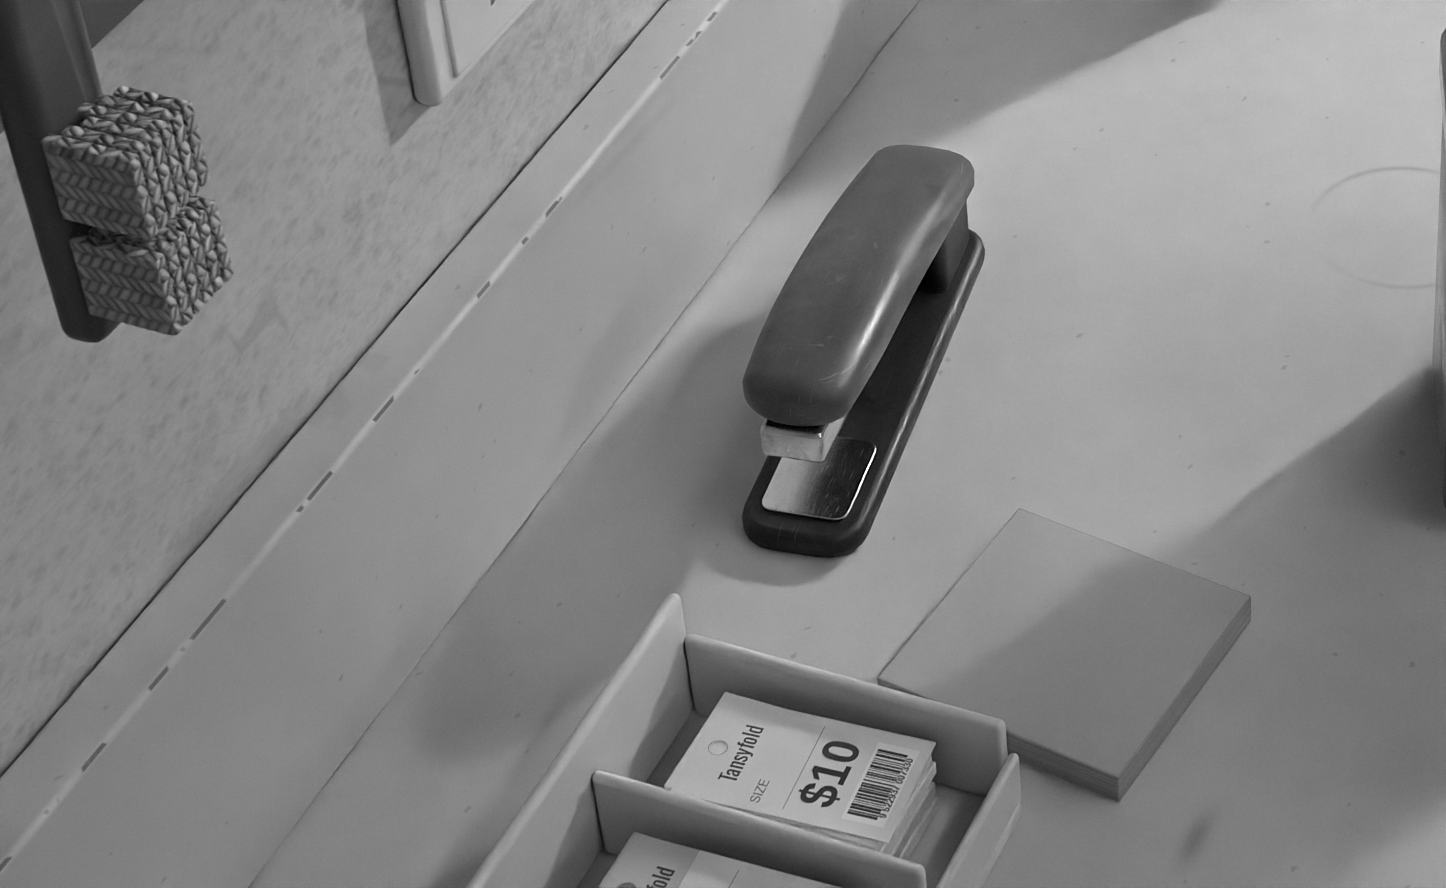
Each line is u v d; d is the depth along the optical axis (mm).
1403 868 874
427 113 921
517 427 966
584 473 1001
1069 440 1008
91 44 733
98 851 805
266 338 867
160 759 823
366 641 908
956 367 1036
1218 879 873
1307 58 1162
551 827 843
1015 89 1151
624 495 993
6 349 764
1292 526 977
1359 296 1059
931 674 919
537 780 905
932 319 1042
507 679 934
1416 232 1084
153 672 817
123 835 814
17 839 775
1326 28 1176
